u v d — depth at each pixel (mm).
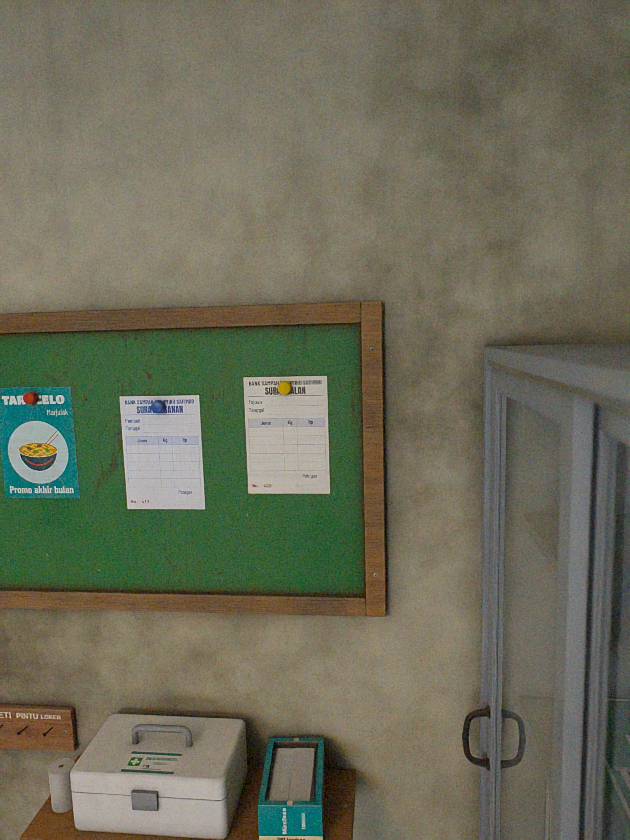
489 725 1083
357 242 1055
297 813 1016
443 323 1059
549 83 988
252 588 1153
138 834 1052
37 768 1276
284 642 1176
